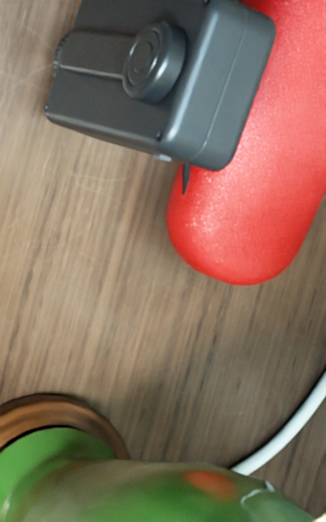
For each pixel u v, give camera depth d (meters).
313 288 0.561
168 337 0.532
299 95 0.490
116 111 0.422
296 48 0.486
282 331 0.558
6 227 0.490
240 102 0.398
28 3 0.476
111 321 0.518
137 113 0.409
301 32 0.486
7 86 0.479
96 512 0.386
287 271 0.553
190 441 0.547
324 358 0.571
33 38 0.479
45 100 0.487
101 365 0.520
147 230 0.518
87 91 0.445
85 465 0.448
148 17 0.421
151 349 0.530
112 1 0.448
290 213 0.502
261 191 0.491
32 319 0.502
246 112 0.400
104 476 0.416
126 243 0.515
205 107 0.393
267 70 0.484
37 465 0.480
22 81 0.481
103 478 0.413
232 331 0.546
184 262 0.528
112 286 0.516
